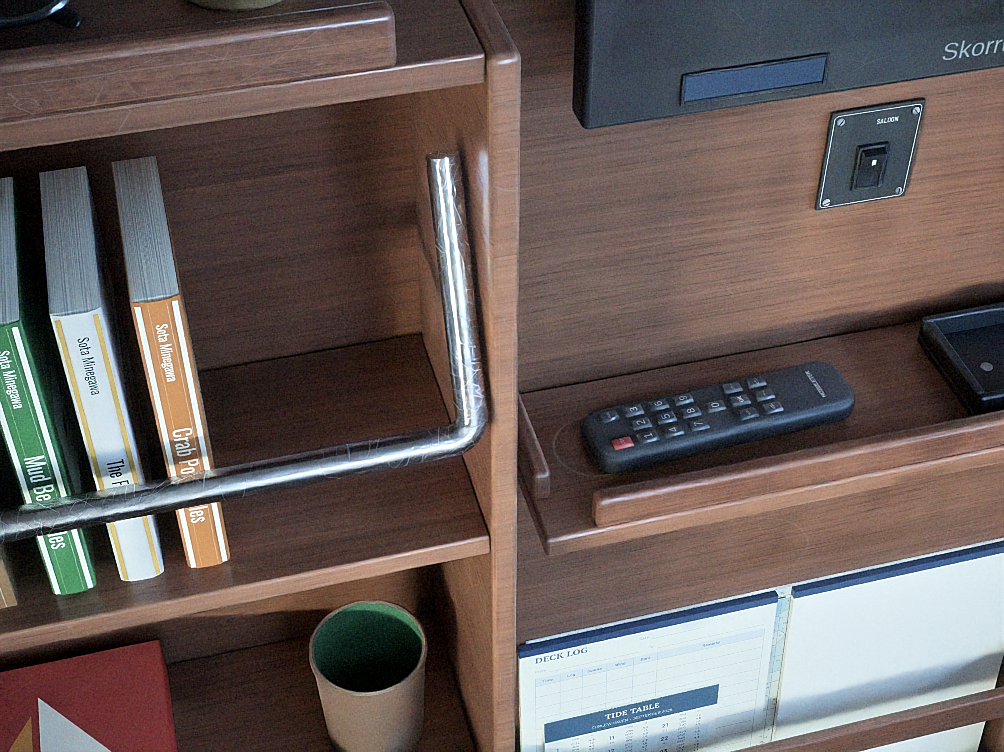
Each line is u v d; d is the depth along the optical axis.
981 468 1.155
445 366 0.840
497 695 0.884
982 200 0.963
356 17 0.567
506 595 0.822
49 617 0.753
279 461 0.704
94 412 0.689
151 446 0.840
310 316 0.881
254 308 0.867
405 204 0.845
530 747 1.214
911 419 0.949
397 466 0.716
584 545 0.887
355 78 0.587
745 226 0.924
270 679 1.046
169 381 0.688
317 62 0.574
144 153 0.780
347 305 0.883
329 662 0.989
